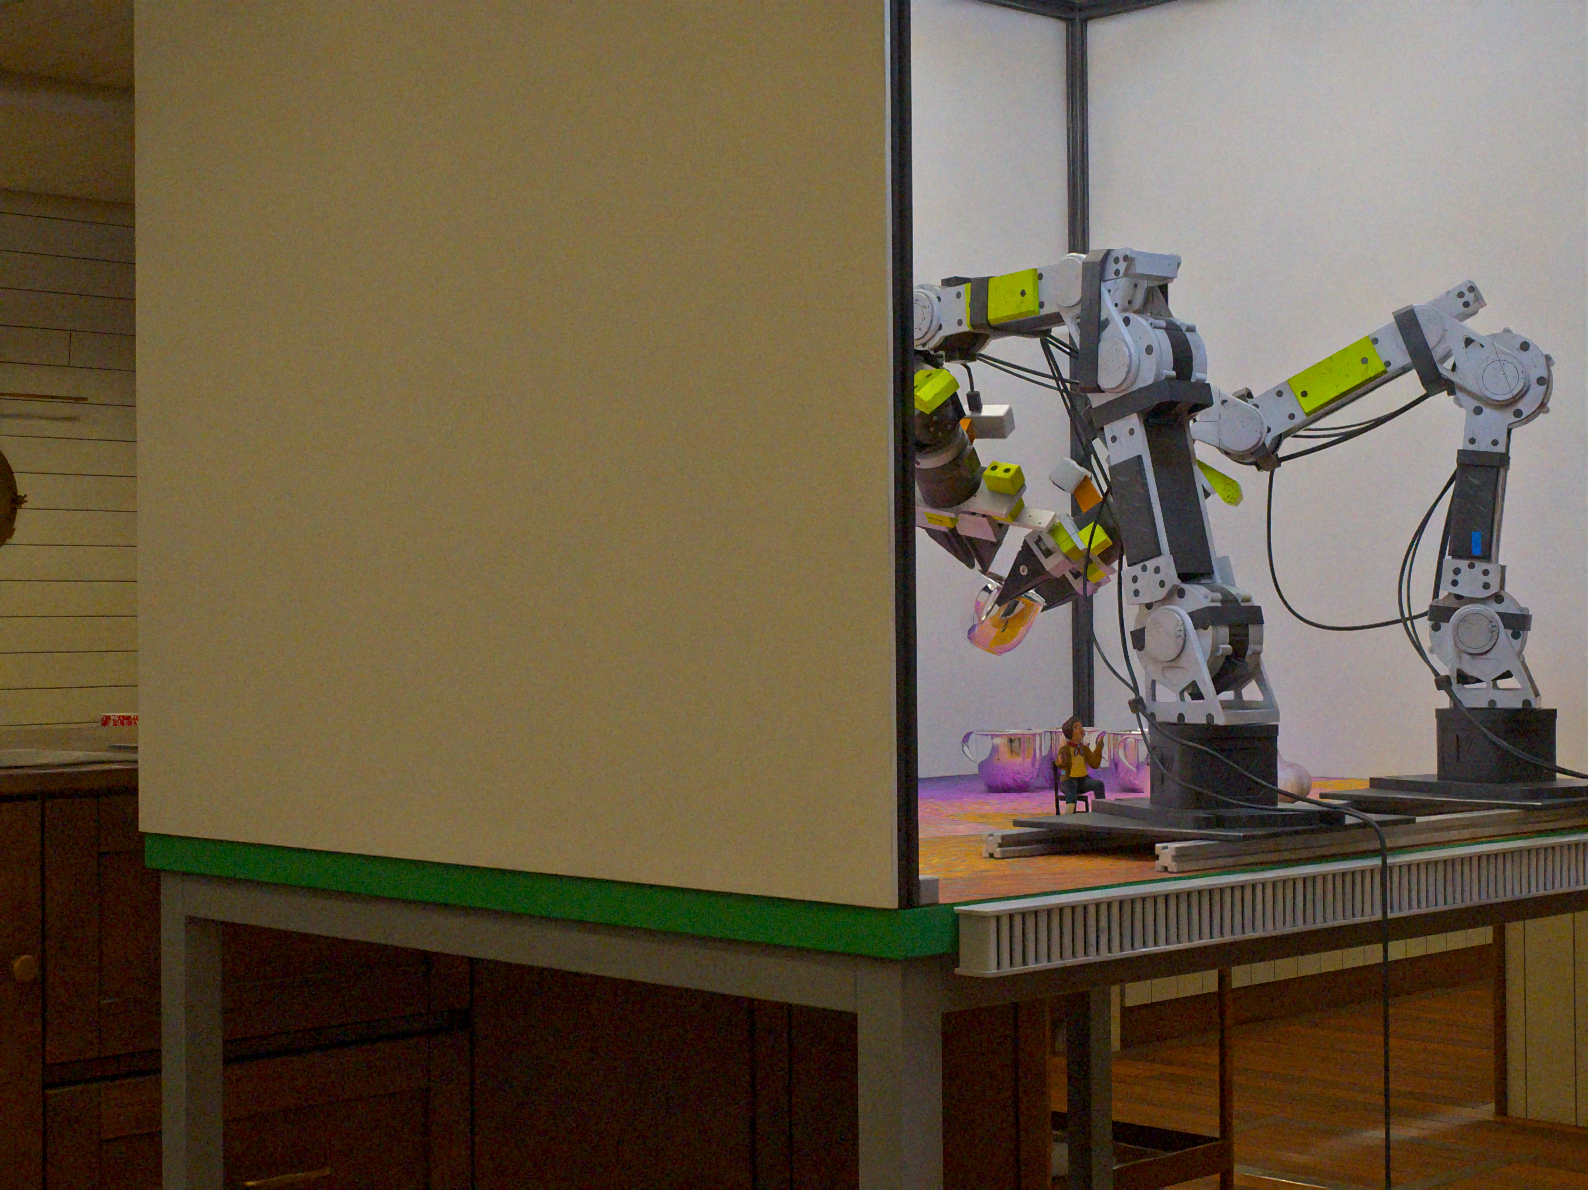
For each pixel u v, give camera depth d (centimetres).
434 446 205.4
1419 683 294.0
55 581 697.2
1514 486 285.3
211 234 229.7
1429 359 236.2
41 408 691.9
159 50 236.3
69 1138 247.1
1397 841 210.2
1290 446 306.8
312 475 218.0
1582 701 279.3
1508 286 285.9
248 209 225.3
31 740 309.8
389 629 209.8
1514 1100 529.6
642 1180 297.8
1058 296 216.6
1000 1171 340.8
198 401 231.2
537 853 195.7
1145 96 322.7
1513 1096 529.8
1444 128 291.8
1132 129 324.2
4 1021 242.6
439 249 205.0
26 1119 244.0
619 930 191.2
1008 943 171.8
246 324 225.5
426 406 206.2
